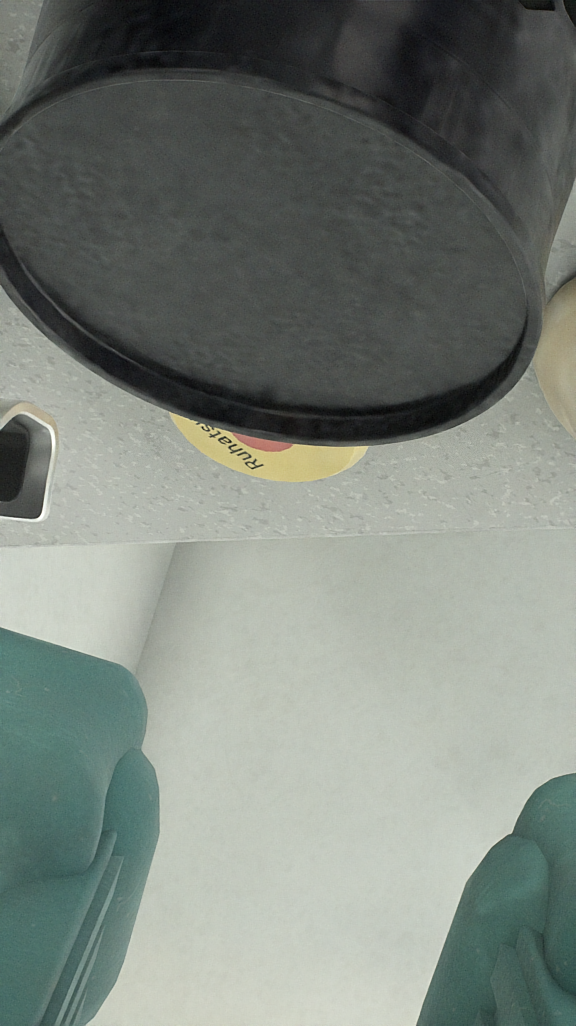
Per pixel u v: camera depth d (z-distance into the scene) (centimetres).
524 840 13.6
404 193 29.6
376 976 97.2
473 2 29.5
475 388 32.8
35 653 13.2
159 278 32.6
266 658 110.2
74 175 31.0
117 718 13.1
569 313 43.5
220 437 48.9
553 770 99.3
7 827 12.3
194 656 112.3
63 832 12.3
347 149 29.1
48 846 12.3
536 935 13.1
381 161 29.1
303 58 28.1
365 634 108.4
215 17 28.5
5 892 12.2
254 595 112.9
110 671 13.3
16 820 12.3
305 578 112.1
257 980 99.6
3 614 103.4
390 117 28.0
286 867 102.5
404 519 52.8
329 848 102.1
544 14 30.5
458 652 105.3
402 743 103.7
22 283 33.1
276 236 31.0
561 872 13.1
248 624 111.9
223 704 109.7
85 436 53.1
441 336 32.1
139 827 13.2
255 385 34.3
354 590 110.3
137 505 55.3
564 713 100.8
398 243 30.5
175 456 52.9
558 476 49.6
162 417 51.6
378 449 50.5
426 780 101.9
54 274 33.1
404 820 101.2
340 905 100.0
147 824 13.3
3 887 12.2
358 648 108.1
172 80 28.8
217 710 109.6
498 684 103.3
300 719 107.1
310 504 53.3
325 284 31.7
